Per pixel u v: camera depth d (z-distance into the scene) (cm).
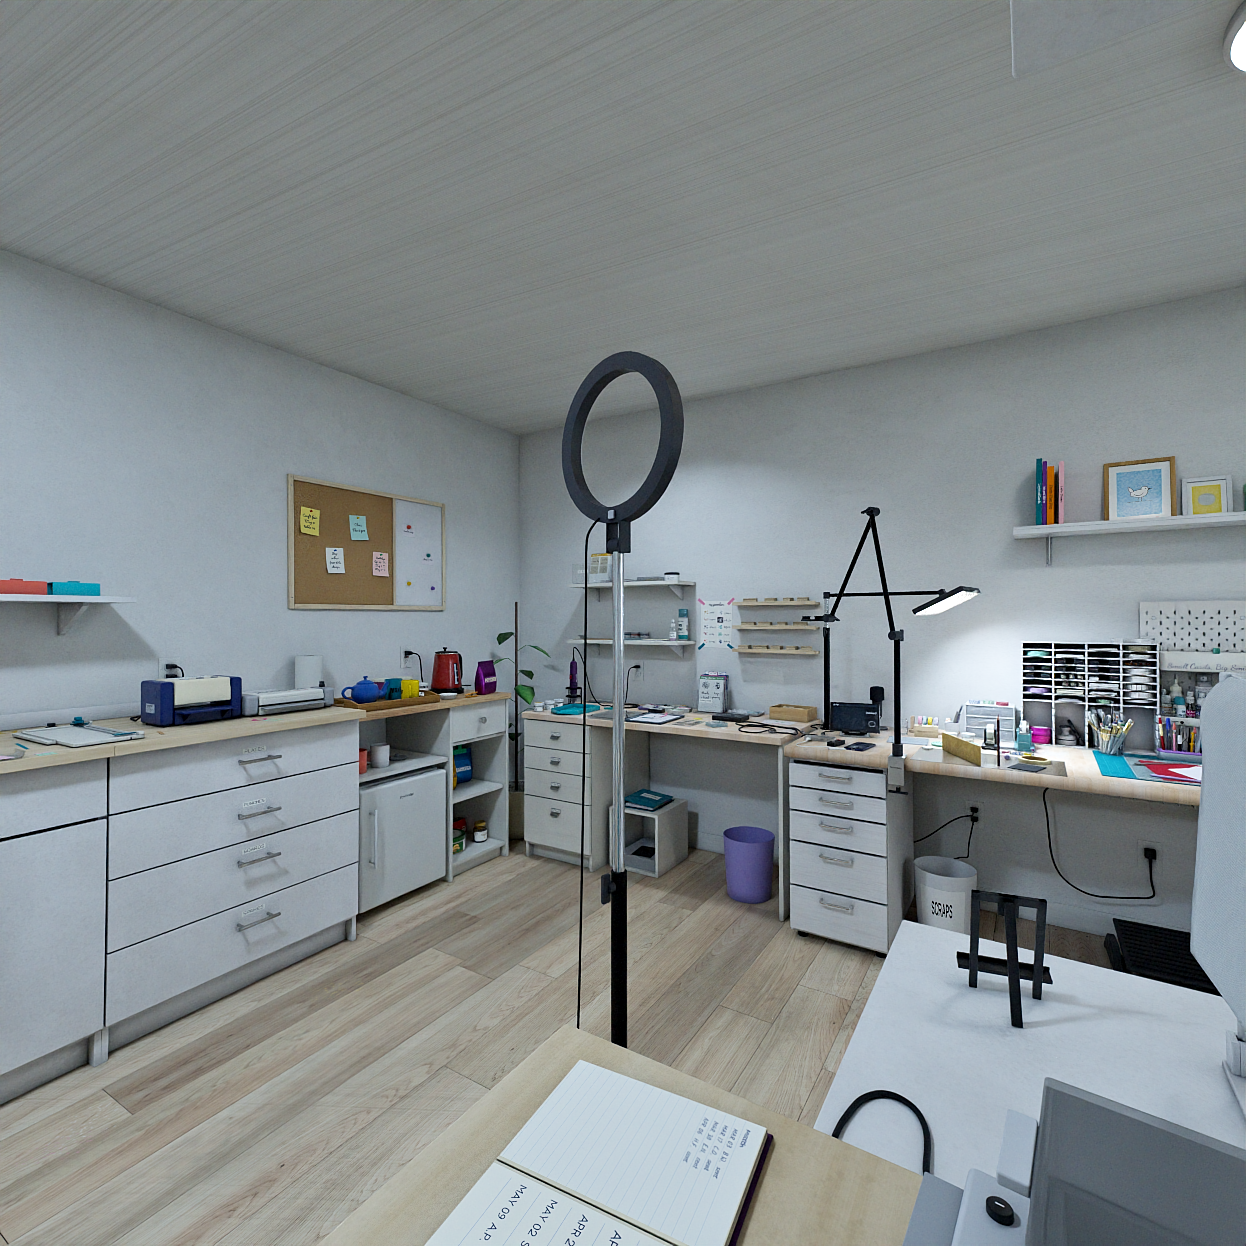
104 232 204.2
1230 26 134.4
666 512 364.4
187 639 258.1
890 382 301.9
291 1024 204.5
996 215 195.0
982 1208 33.4
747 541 339.0
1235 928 66.7
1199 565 245.6
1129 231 204.6
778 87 147.8
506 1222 38.4
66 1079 183.1
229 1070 184.7
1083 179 180.2
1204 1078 73.7
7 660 214.6
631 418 376.4
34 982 175.1
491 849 335.3
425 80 145.9
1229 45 137.2
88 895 184.2
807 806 252.2
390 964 238.2
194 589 260.2
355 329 268.7
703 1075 180.7
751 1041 194.8
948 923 249.5
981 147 167.3
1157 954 232.2
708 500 350.7
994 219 196.9
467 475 383.6
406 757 306.8
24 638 218.0
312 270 223.9
